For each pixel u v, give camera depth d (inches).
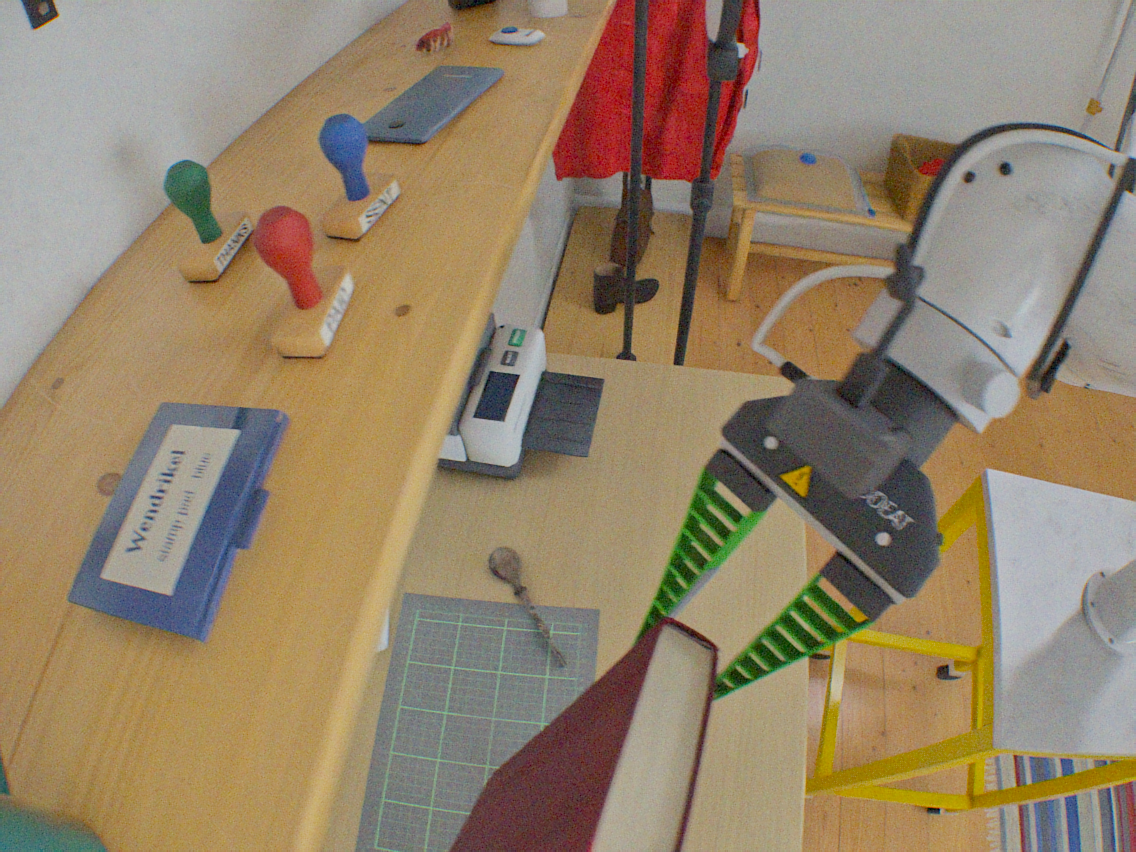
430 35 21.52
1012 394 7.90
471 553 27.07
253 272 13.46
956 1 59.99
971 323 8.31
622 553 26.91
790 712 22.10
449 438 27.27
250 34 18.07
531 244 70.46
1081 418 72.59
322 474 9.85
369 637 8.41
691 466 29.68
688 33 46.87
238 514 8.77
